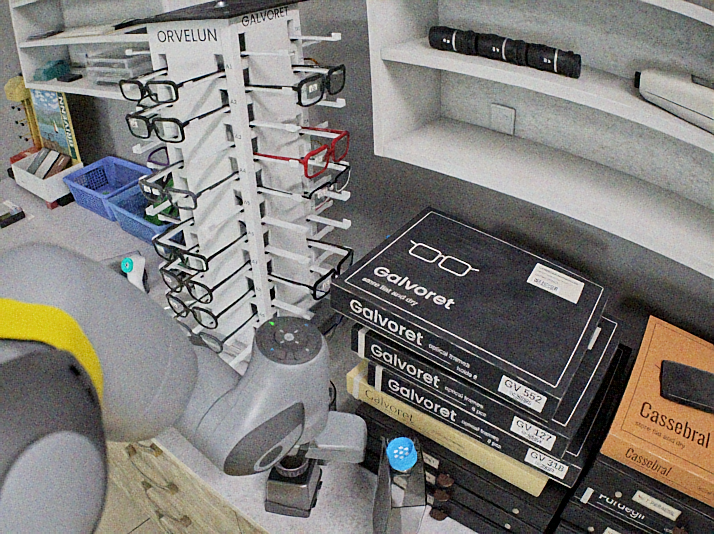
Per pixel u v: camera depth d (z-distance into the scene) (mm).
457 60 667
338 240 1318
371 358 766
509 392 601
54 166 1888
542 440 587
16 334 250
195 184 971
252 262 988
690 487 446
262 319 1058
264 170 912
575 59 578
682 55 533
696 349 589
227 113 827
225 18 714
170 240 1153
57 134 1866
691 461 452
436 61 691
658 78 491
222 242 1011
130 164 1808
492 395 631
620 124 682
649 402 540
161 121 780
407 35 782
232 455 549
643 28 564
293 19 847
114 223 1689
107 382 310
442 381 679
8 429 185
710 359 567
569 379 570
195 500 1103
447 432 713
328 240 1343
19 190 2051
